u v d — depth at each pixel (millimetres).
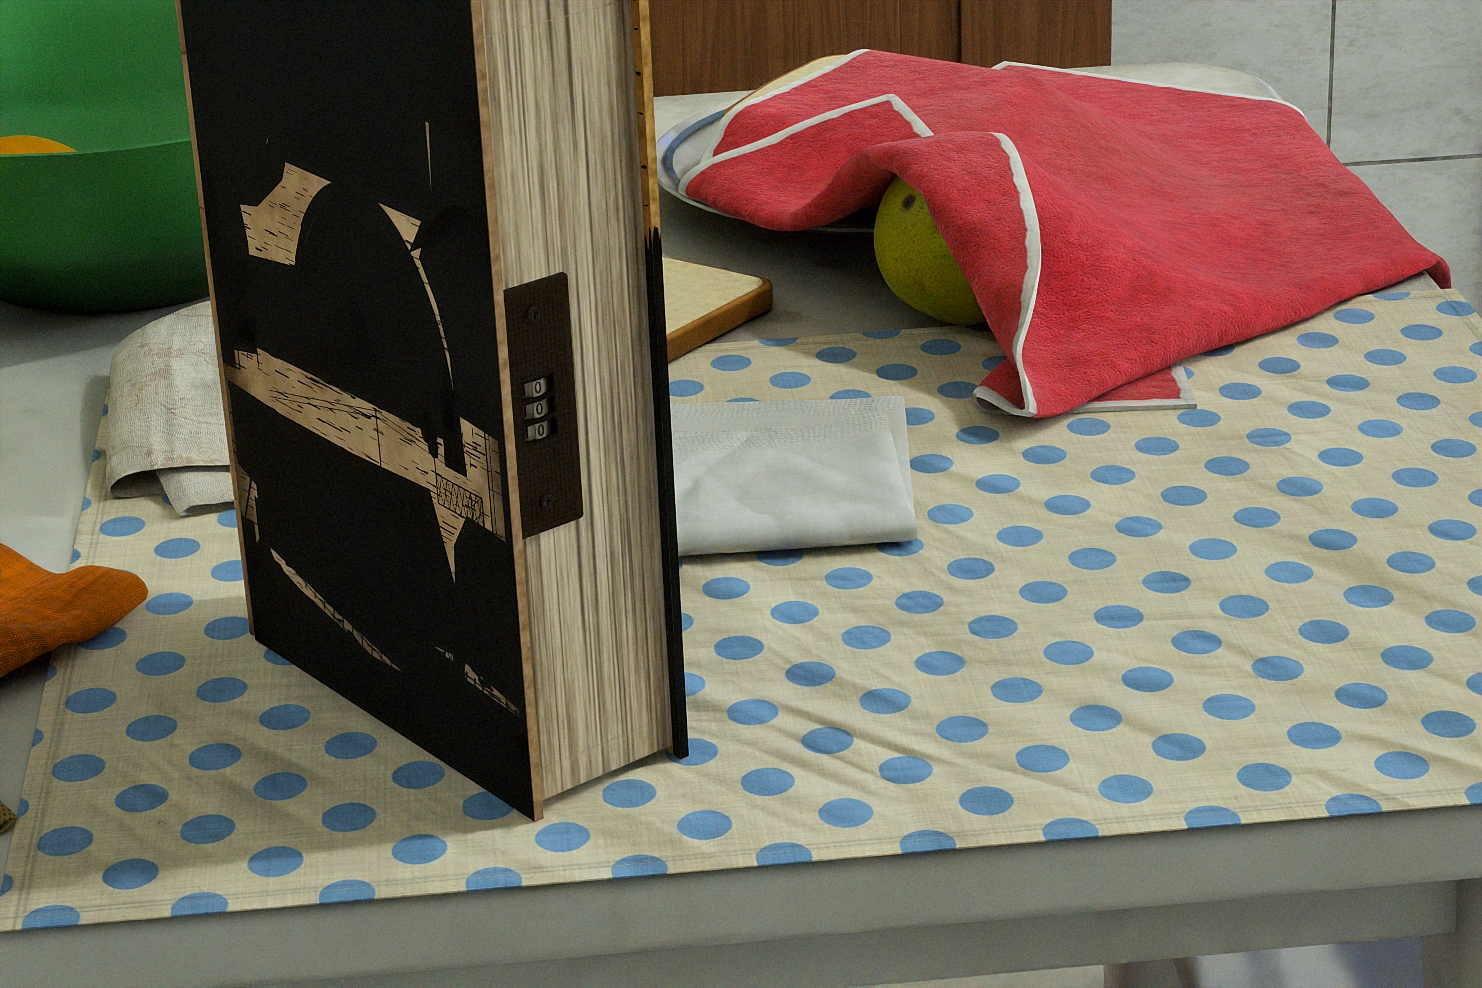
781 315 1241
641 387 874
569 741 898
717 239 1322
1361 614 990
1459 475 1080
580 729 900
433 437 875
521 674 876
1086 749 920
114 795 919
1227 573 1020
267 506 969
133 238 1211
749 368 1191
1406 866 894
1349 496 1068
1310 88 2578
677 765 922
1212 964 1301
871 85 1359
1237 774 904
